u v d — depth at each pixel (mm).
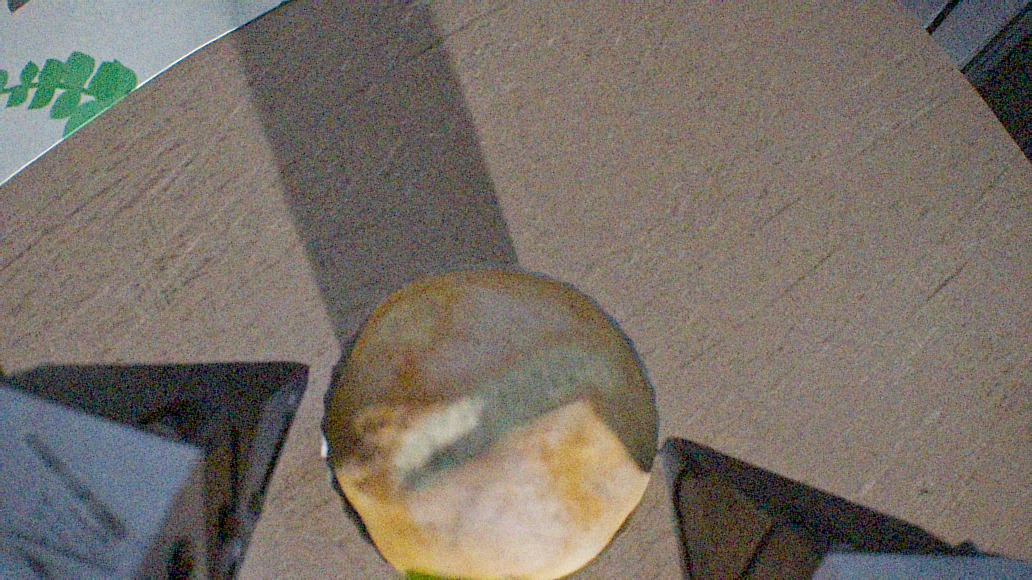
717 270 194
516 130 203
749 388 184
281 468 170
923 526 175
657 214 198
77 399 75
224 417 86
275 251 187
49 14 207
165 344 177
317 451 172
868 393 186
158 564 57
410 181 196
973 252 204
